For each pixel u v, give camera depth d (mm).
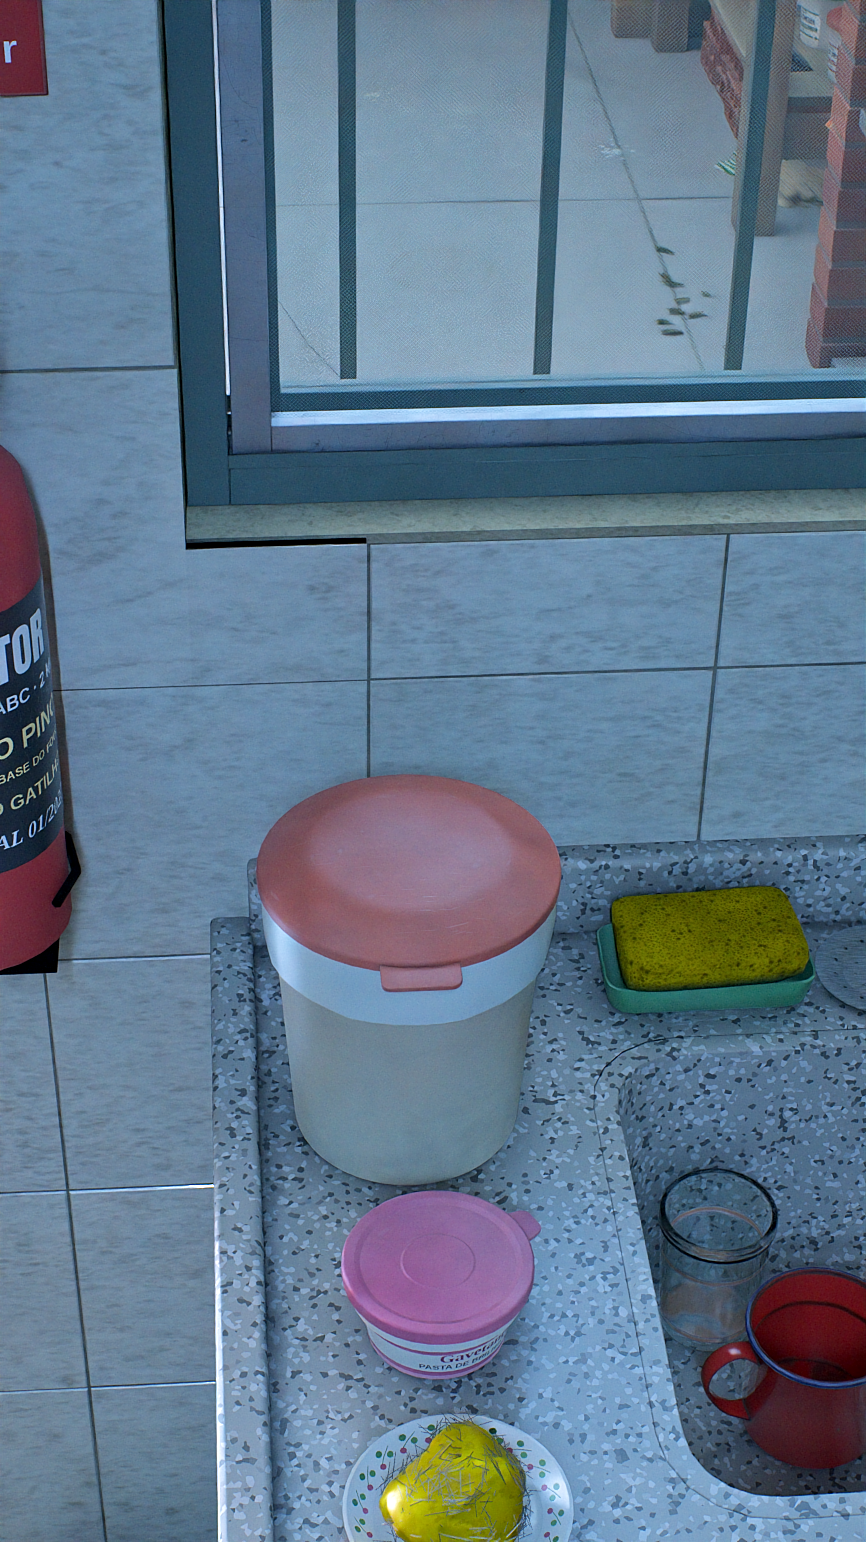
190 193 1257
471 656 1386
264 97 1242
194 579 1341
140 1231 1638
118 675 1374
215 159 1247
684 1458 1172
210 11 1201
